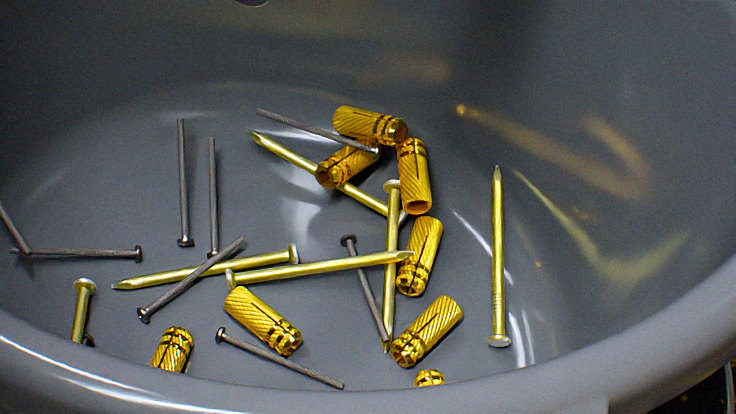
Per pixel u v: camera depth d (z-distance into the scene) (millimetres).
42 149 728
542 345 720
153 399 414
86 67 723
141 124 755
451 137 757
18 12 677
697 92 625
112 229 730
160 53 741
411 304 730
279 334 699
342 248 741
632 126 668
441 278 739
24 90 702
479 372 715
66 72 717
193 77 756
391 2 730
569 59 693
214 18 738
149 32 731
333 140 771
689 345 446
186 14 732
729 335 454
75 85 725
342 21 742
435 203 760
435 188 763
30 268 713
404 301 730
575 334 706
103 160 747
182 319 709
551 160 718
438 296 734
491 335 726
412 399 424
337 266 722
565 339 713
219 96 764
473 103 740
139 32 728
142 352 697
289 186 757
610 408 439
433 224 737
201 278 722
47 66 706
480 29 719
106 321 703
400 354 711
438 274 740
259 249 735
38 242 720
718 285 458
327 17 742
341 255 739
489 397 427
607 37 672
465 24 722
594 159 694
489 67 726
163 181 749
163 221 736
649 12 649
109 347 696
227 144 764
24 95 704
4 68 685
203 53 749
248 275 717
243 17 741
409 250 731
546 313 726
